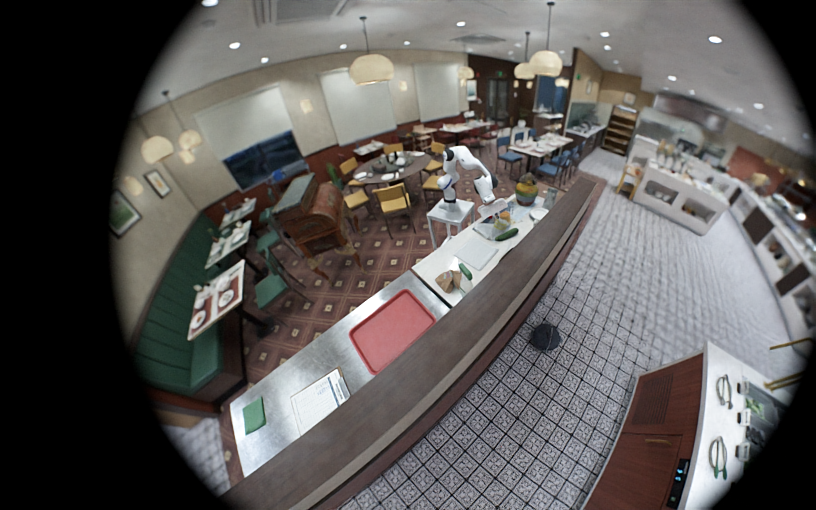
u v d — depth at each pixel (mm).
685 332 1443
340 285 2117
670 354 1322
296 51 1841
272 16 786
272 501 160
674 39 713
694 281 1909
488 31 2594
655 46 971
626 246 2505
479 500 742
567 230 981
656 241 2559
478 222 1514
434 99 4864
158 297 726
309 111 2857
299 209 1426
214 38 621
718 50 538
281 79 2169
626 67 3591
